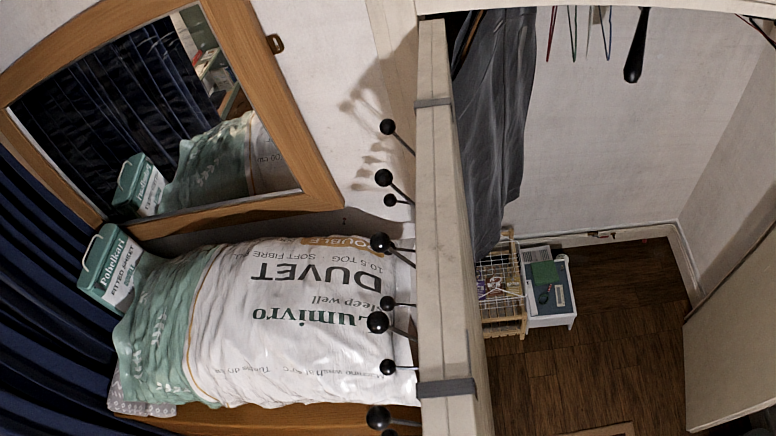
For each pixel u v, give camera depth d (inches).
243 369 27.80
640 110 63.80
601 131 67.26
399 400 31.33
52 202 28.11
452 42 50.51
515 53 42.18
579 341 85.32
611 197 83.54
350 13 23.10
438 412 11.55
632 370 81.40
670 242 97.08
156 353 28.30
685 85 59.70
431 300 13.50
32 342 22.57
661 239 98.34
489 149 44.11
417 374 60.28
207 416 32.09
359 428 35.45
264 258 31.00
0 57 15.33
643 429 74.70
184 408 32.32
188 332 28.12
